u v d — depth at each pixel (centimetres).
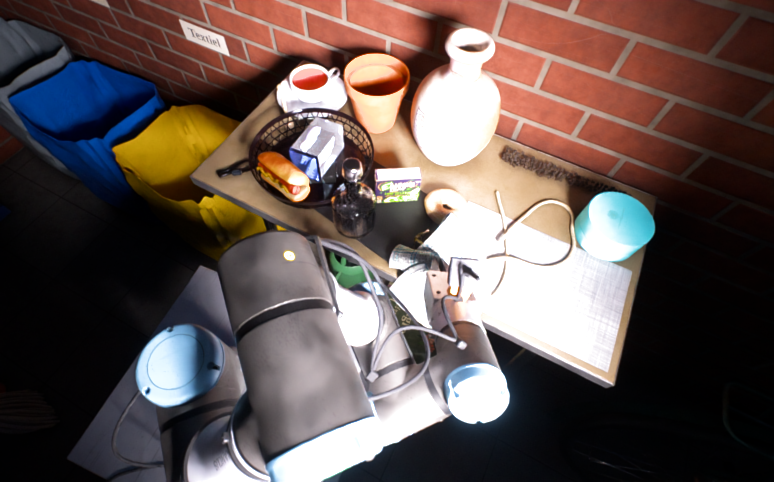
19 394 129.7
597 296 71.7
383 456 133.9
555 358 67.0
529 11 68.4
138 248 168.9
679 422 86.6
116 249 168.4
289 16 94.2
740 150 69.7
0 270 162.3
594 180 84.7
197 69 129.4
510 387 145.8
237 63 117.2
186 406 41.7
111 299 157.7
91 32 143.0
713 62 61.6
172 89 147.2
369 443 23.9
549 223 79.1
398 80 85.4
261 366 25.2
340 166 83.8
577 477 132.5
